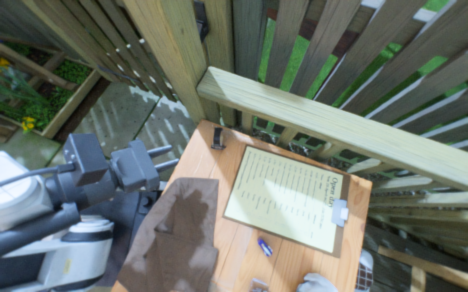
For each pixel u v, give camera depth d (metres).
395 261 1.107
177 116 1.417
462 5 0.387
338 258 0.488
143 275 0.473
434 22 0.429
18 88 1.388
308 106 0.435
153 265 0.479
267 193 0.538
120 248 0.974
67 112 1.388
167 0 0.271
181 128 1.384
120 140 1.351
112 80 1.487
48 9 0.907
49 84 1.454
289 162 0.569
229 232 0.508
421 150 0.400
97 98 1.502
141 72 1.148
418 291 0.875
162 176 1.266
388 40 0.501
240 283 0.469
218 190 0.544
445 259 1.111
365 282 0.802
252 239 0.502
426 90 0.590
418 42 0.478
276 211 0.522
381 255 1.117
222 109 1.185
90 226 0.623
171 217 0.513
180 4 0.300
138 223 0.994
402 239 1.146
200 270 0.467
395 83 0.609
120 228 1.005
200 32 0.593
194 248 0.487
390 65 0.561
